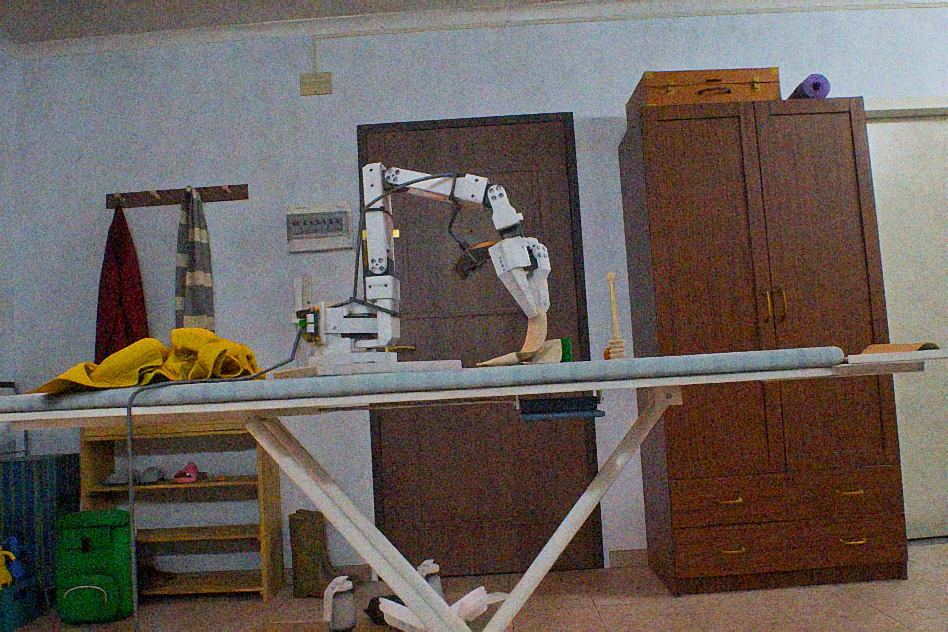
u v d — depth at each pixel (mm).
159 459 3486
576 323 3505
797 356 855
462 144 3581
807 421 2919
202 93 3623
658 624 2582
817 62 3587
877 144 3661
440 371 864
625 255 3527
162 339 3530
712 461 2905
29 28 3463
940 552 3243
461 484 3454
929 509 3516
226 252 3559
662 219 2984
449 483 3456
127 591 2962
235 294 3542
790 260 2971
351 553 3438
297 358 3513
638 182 3150
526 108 3591
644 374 858
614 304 954
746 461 2903
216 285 3547
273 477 3361
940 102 3554
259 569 3437
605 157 3565
